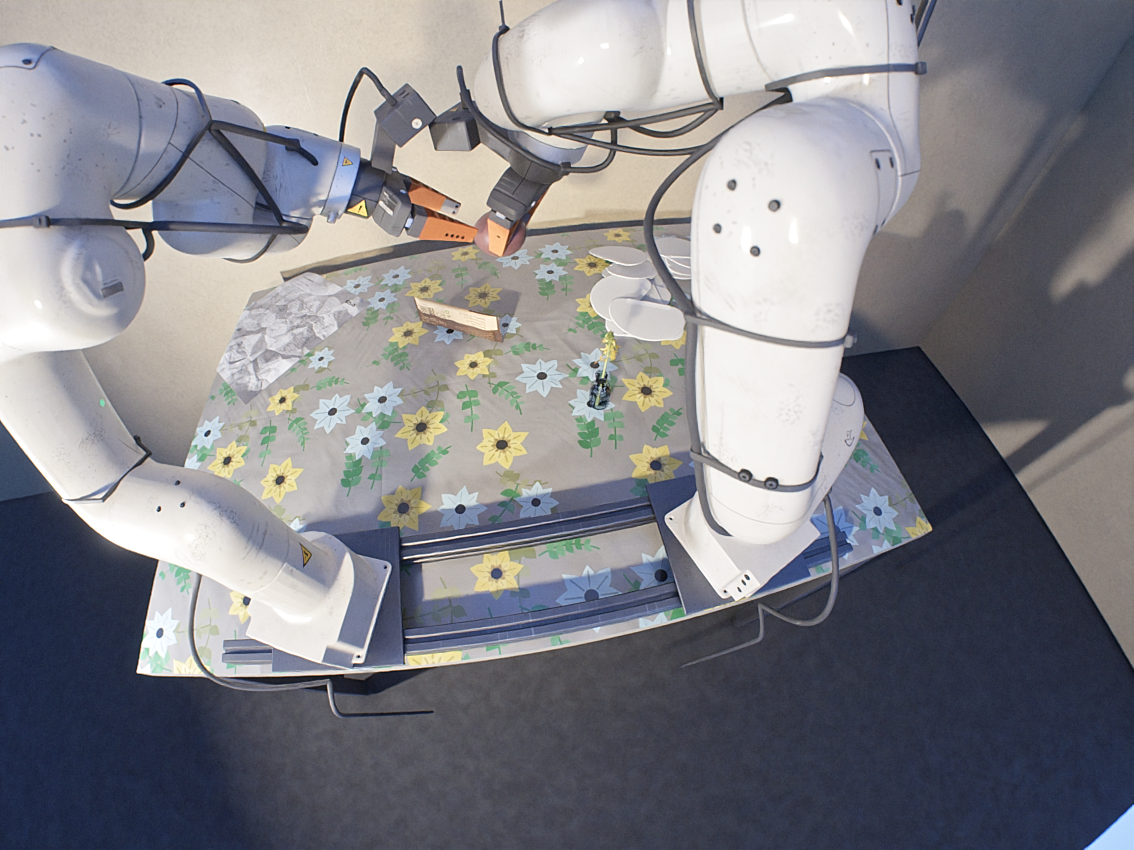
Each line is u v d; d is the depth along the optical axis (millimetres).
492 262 934
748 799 898
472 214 1025
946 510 1355
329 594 405
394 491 608
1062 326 1110
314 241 978
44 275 131
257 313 882
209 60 579
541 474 619
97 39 471
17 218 118
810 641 1144
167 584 512
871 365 1817
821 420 186
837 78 152
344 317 846
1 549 1305
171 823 812
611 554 547
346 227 972
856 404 286
